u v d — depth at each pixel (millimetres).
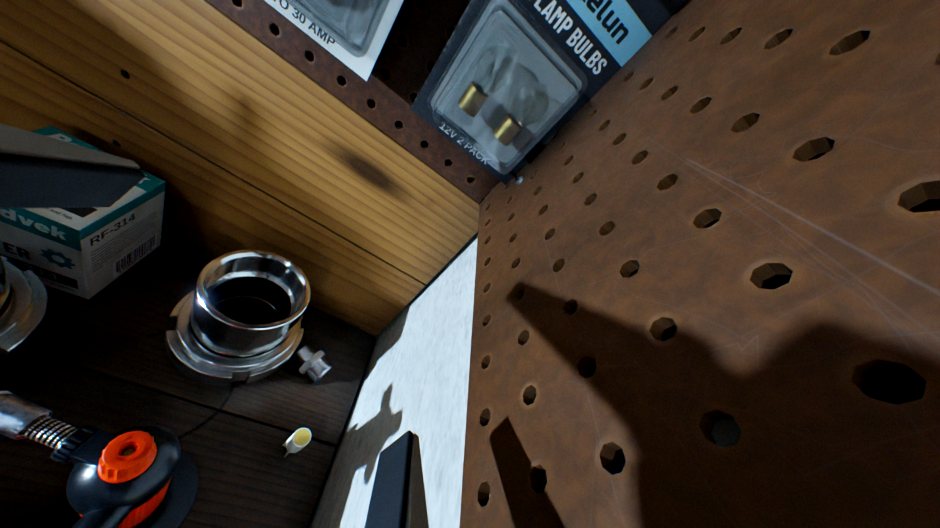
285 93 236
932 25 66
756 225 75
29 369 227
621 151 139
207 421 270
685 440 64
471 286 263
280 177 282
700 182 95
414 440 80
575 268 123
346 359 386
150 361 271
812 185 69
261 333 251
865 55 75
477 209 291
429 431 196
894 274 52
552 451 88
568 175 169
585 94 198
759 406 58
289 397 321
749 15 116
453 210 293
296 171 277
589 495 74
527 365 116
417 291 368
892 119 64
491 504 96
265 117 249
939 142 56
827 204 65
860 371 52
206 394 281
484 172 266
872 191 60
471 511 101
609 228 124
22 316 209
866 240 57
